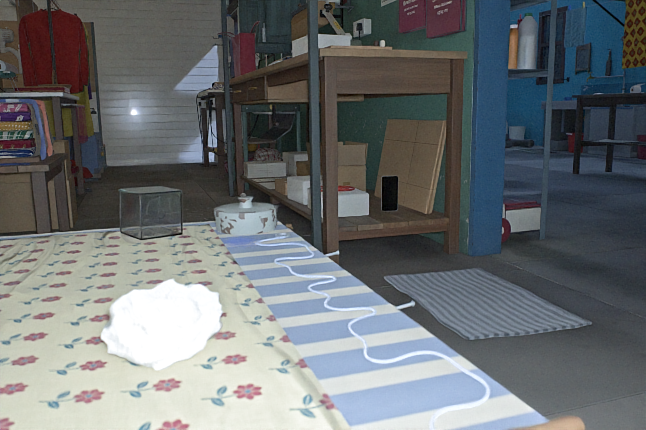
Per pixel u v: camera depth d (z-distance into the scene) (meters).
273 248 0.866
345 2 3.608
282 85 3.156
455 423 0.377
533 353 1.461
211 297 0.507
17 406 0.396
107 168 6.552
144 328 0.450
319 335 0.529
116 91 7.626
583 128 8.453
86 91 4.763
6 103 2.493
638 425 1.118
